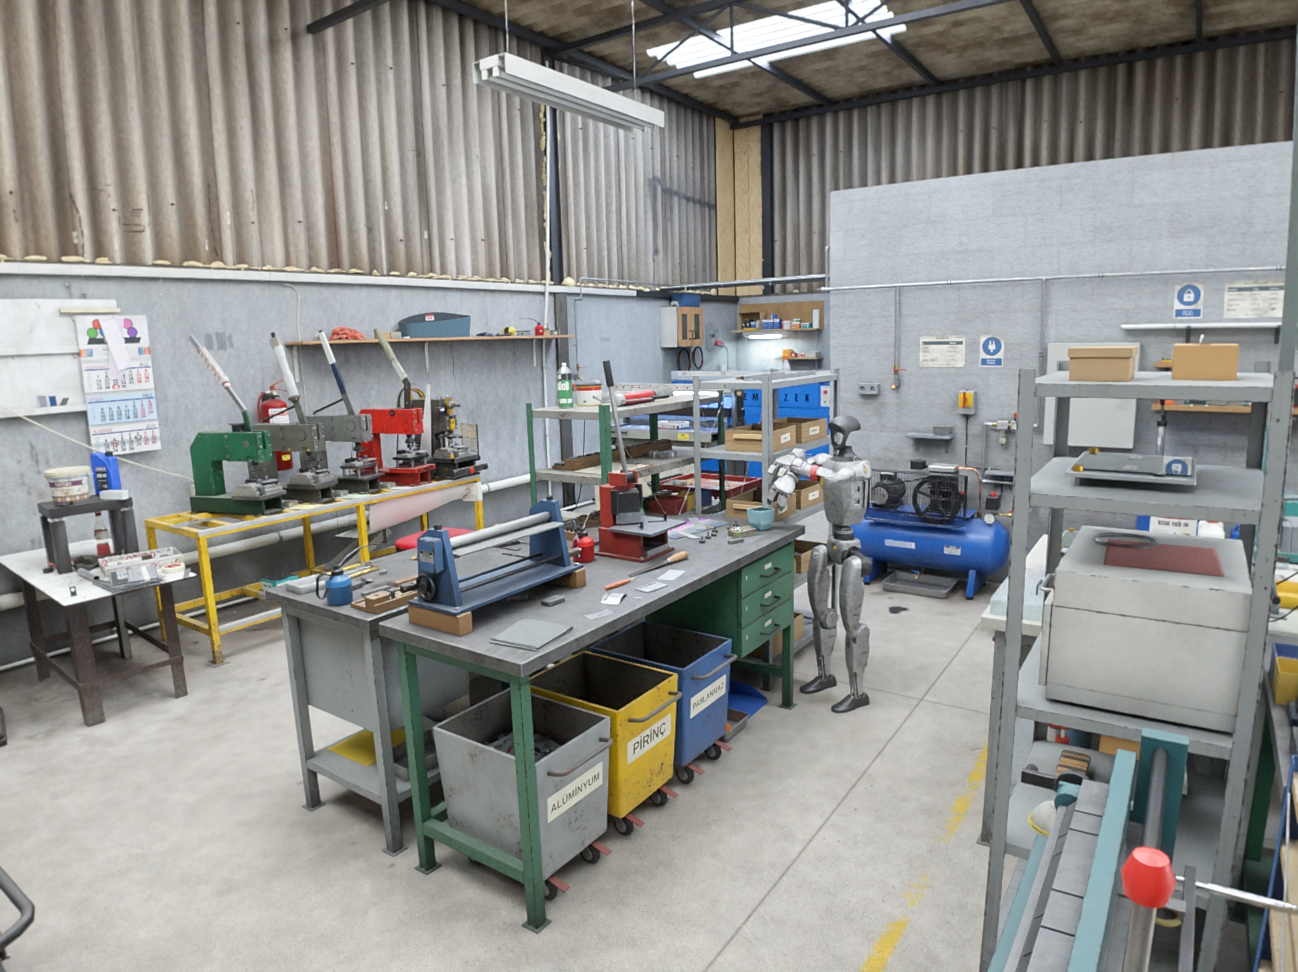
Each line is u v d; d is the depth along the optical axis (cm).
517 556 315.7
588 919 232.6
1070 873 102.4
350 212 593.7
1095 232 470.8
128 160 463.4
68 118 432.5
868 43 767.1
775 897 239.7
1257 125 724.8
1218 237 435.5
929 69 850.5
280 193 547.0
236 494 458.0
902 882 243.8
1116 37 747.7
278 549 559.2
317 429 493.6
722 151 1017.1
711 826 277.3
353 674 268.4
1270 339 429.1
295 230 555.6
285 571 564.8
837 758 320.0
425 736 299.8
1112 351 167.3
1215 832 186.9
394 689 267.8
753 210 1035.8
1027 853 185.9
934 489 506.4
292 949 221.1
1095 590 173.3
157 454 486.6
